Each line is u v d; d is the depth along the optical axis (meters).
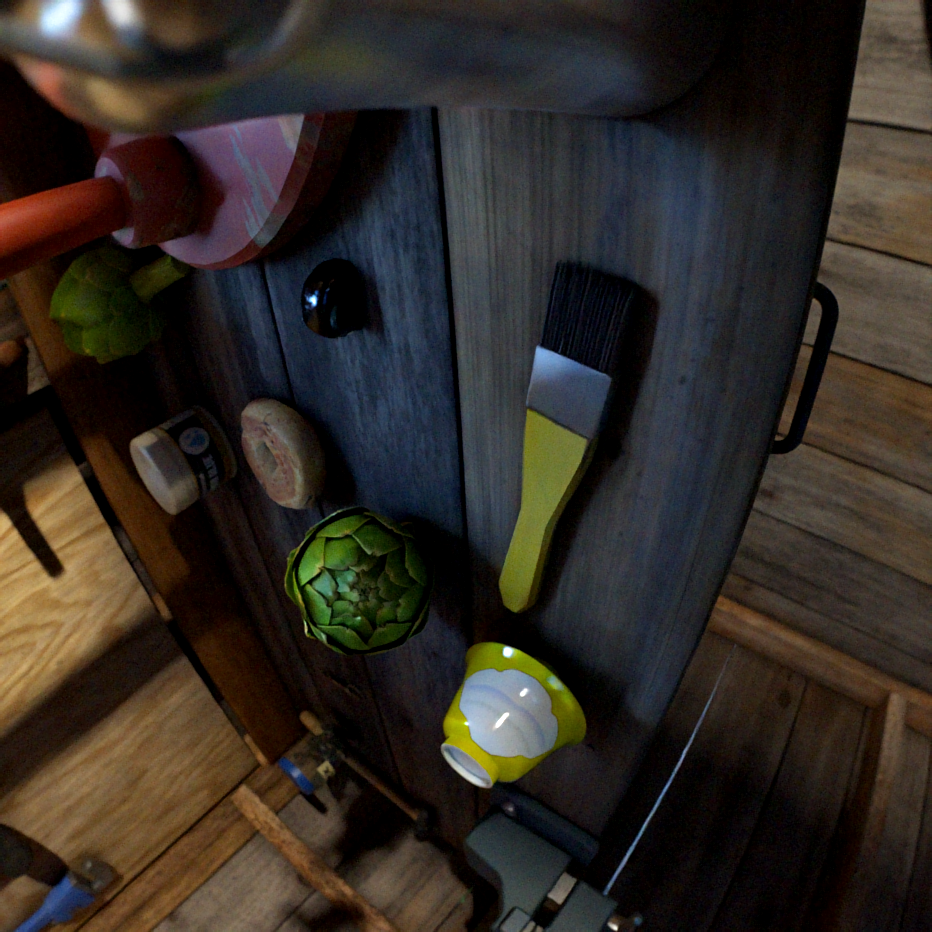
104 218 0.233
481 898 0.881
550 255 0.192
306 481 0.376
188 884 0.926
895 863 0.763
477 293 0.226
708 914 0.790
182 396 0.518
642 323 0.184
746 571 1.147
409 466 0.335
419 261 0.235
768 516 1.034
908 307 0.627
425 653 0.476
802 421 0.252
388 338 0.280
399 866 0.942
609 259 0.177
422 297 0.248
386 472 0.355
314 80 0.056
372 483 0.374
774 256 0.137
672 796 0.975
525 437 0.243
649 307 0.178
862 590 0.950
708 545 0.221
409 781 0.781
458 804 0.690
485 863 0.508
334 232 0.256
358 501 0.401
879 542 0.872
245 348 0.382
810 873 0.798
